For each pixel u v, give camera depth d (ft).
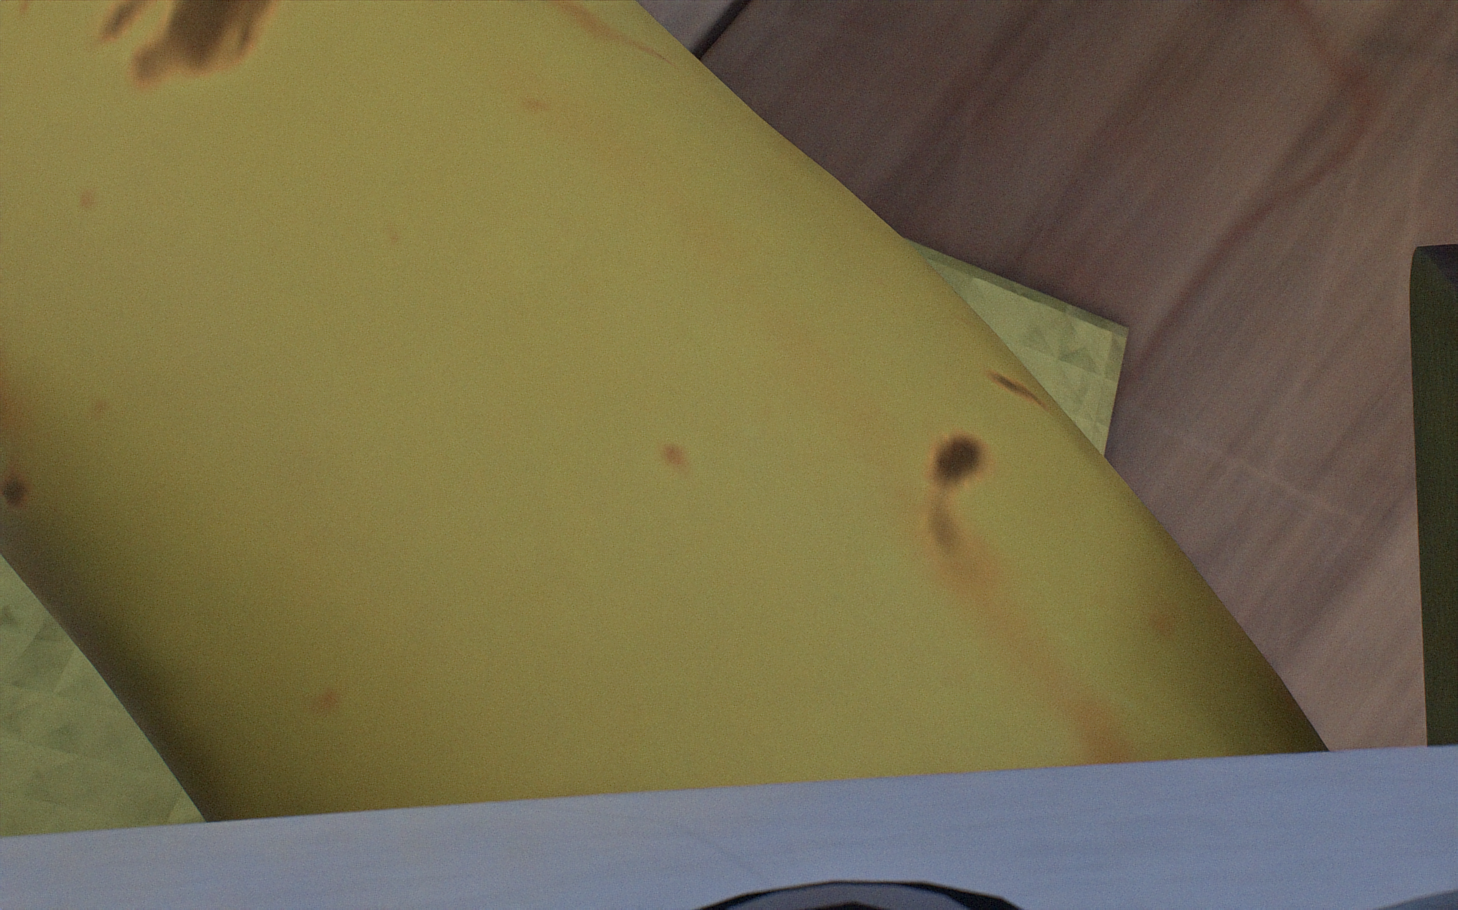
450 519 0.441
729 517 0.434
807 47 1.483
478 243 0.457
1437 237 1.468
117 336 0.466
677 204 0.459
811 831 0.218
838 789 0.233
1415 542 1.414
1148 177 1.470
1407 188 1.475
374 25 0.475
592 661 0.429
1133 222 1.461
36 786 1.332
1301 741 0.439
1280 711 0.440
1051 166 1.469
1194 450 1.423
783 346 0.447
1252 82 1.490
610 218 0.457
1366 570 1.408
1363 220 1.468
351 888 0.210
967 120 1.474
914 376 0.451
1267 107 1.486
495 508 0.440
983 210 1.459
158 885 0.216
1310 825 0.212
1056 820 0.217
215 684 0.451
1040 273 1.449
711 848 0.214
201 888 0.214
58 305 0.471
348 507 0.446
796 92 1.474
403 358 0.451
